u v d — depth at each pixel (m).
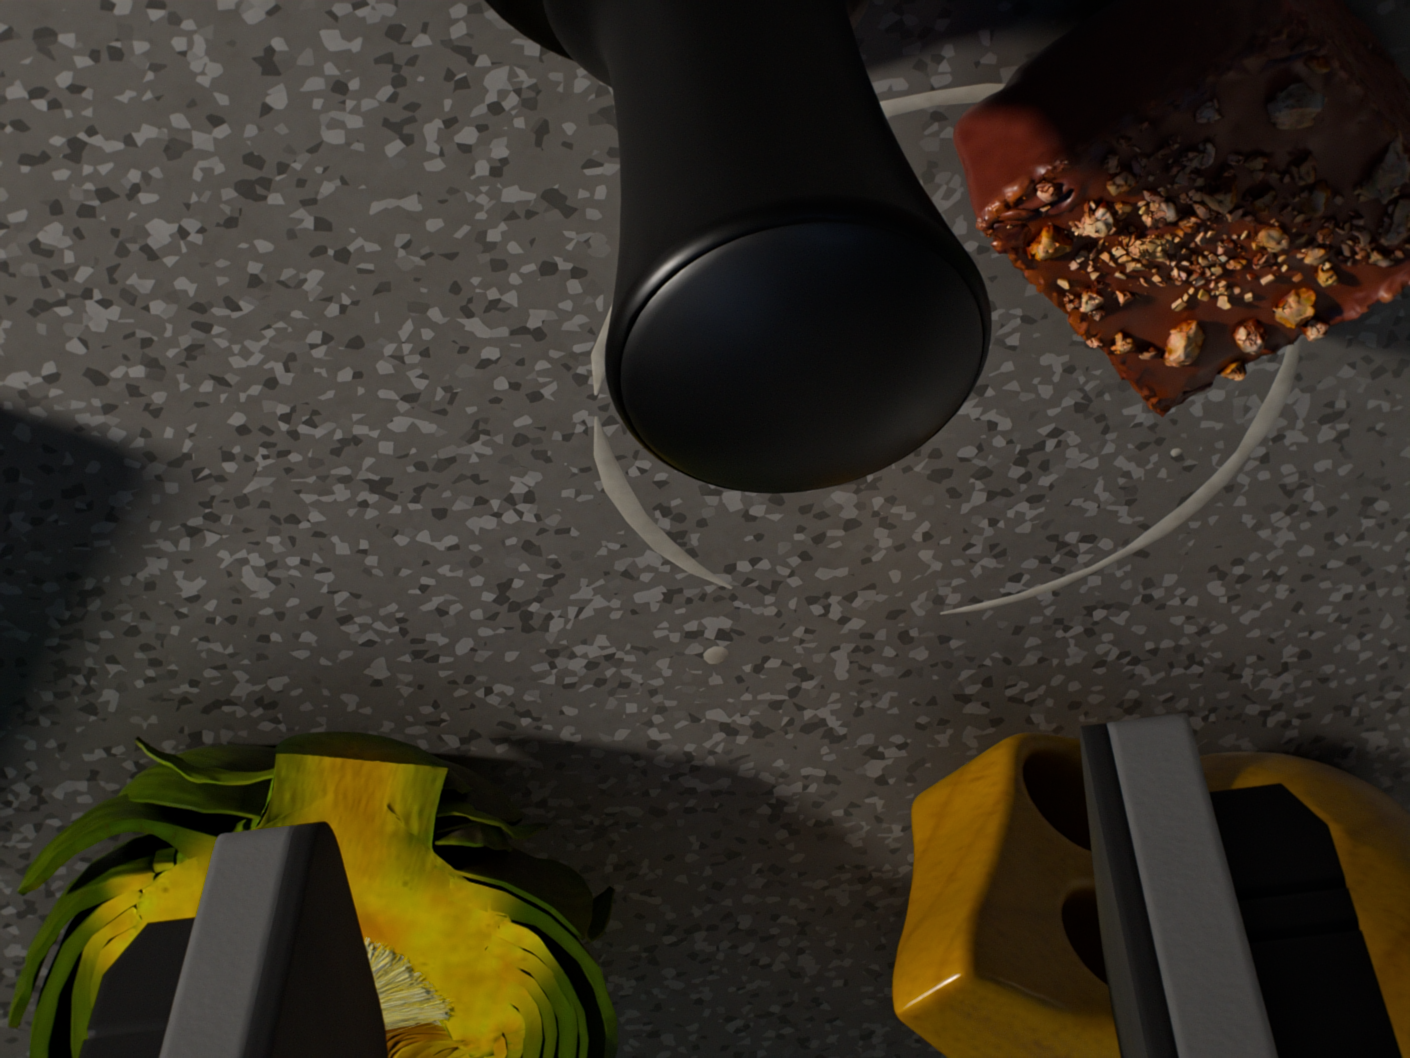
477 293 0.420
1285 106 0.370
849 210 0.289
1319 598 0.493
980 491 0.463
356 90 0.391
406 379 0.430
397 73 0.390
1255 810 0.177
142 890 0.455
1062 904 0.450
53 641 0.461
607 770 0.502
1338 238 0.390
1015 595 0.482
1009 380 0.446
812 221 0.289
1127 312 0.395
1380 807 0.497
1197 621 0.494
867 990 0.560
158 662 0.467
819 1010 0.563
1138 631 0.493
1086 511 0.470
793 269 0.290
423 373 0.429
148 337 0.417
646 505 0.456
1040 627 0.489
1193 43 0.371
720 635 0.480
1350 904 0.167
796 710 0.497
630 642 0.479
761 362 0.295
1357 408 0.461
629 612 0.473
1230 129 0.374
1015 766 0.467
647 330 0.295
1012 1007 0.428
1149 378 0.405
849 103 0.310
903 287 0.293
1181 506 0.472
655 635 0.478
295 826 0.185
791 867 0.529
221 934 0.175
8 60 0.380
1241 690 0.509
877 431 0.305
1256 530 0.479
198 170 0.397
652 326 0.295
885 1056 0.578
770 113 0.304
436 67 0.390
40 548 0.445
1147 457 0.463
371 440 0.438
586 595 0.469
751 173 0.295
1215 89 0.369
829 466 0.309
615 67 0.332
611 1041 0.486
